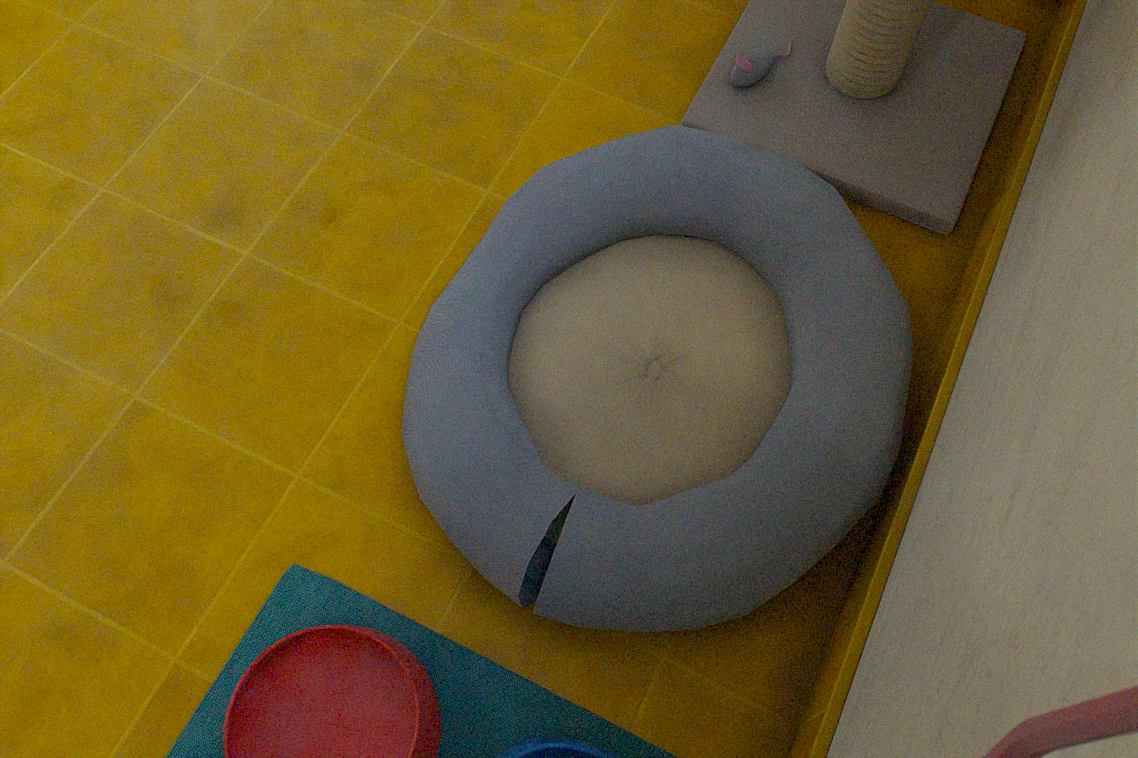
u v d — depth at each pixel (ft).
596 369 3.241
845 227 3.226
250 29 4.127
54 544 3.085
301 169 3.789
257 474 3.205
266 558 3.076
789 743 2.849
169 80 3.987
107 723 2.842
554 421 3.135
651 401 3.201
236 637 2.962
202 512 3.142
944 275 3.614
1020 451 2.015
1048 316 2.275
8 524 3.113
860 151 3.760
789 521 2.753
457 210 3.711
